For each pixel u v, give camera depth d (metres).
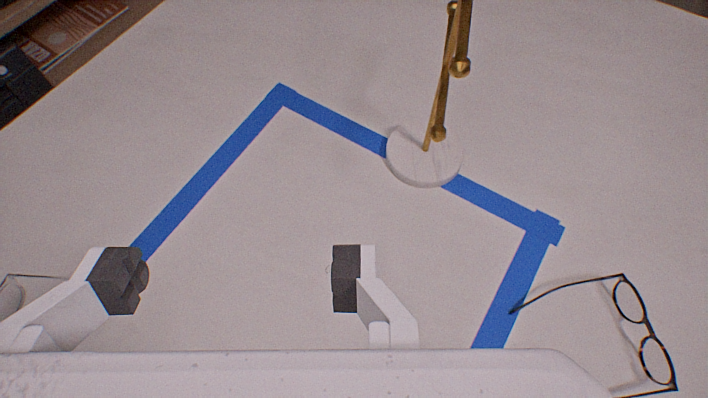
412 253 0.625
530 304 0.594
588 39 0.824
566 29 0.835
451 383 0.106
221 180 0.674
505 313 0.588
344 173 0.683
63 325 0.141
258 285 0.600
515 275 0.612
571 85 0.772
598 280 0.574
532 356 0.111
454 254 0.625
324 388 0.105
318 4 0.856
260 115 0.732
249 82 0.764
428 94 0.758
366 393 0.104
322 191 0.668
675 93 0.767
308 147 0.704
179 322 0.576
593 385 0.104
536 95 0.761
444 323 0.581
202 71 0.773
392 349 0.115
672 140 0.722
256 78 0.768
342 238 0.634
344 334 0.572
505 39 0.821
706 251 0.634
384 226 0.643
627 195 0.674
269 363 0.111
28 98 1.029
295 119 0.729
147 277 0.165
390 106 0.745
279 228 0.639
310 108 0.740
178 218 0.644
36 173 0.674
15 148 0.694
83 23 1.162
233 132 0.715
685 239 0.642
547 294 0.601
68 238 0.627
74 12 1.180
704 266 0.624
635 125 0.735
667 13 0.859
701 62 0.801
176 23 0.826
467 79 0.775
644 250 0.633
